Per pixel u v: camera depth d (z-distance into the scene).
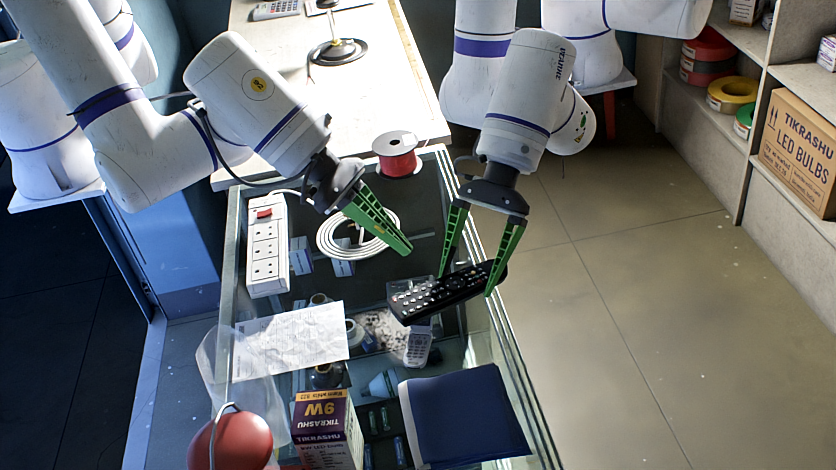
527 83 0.997
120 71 0.966
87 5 0.967
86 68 0.939
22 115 1.387
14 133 1.407
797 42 2.057
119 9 1.373
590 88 1.543
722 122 2.457
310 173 0.970
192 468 0.702
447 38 2.915
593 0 1.412
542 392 2.053
